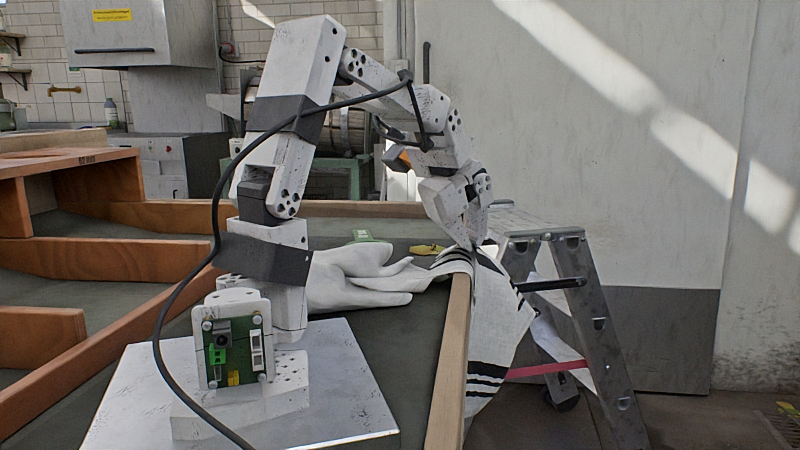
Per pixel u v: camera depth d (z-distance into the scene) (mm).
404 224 928
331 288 538
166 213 888
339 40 385
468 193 564
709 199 1863
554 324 1859
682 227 1898
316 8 3950
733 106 1786
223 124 4104
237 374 314
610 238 1945
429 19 1870
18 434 367
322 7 3941
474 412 663
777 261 1938
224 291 356
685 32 1759
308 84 369
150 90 4123
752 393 2056
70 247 663
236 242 381
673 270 1936
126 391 382
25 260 677
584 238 1352
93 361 436
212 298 344
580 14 1794
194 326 314
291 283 380
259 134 388
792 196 1882
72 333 436
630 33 1784
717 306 1940
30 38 4352
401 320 534
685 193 1871
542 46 1834
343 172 3575
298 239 380
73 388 416
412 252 754
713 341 1970
